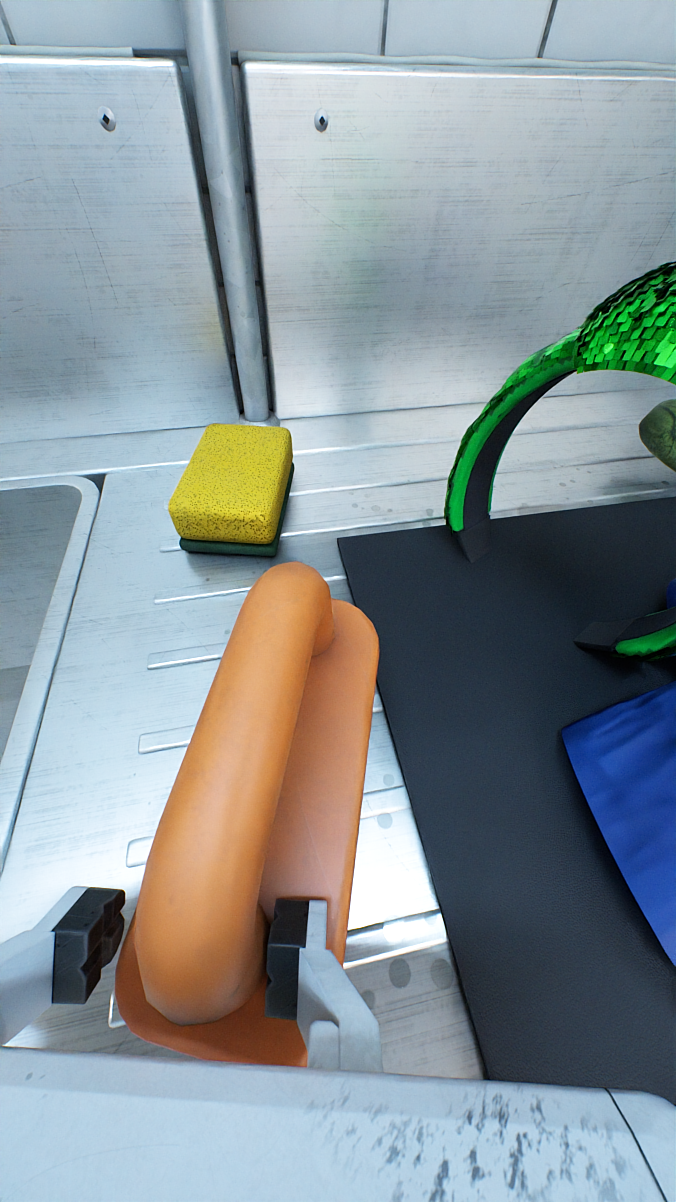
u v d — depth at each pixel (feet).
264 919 0.346
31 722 0.622
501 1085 0.202
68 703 0.651
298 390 1.125
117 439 1.114
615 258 1.004
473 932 0.459
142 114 0.690
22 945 0.296
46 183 0.733
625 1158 0.174
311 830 0.408
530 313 1.073
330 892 0.376
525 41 0.747
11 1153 0.168
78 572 0.819
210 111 0.674
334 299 0.964
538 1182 0.166
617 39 0.765
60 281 0.846
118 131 0.701
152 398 1.071
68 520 1.083
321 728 0.472
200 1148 0.172
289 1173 0.166
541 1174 0.168
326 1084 0.198
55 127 0.685
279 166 0.770
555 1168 0.170
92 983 0.320
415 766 0.571
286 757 0.307
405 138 0.771
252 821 0.263
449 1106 0.190
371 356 1.087
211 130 0.692
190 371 1.034
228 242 0.813
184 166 0.748
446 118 0.759
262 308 1.012
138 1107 0.185
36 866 0.515
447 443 1.143
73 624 0.747
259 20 0.677
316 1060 0.227
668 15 0.753
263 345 1.080
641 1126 0.185
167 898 0.236
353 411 1.207
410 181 0.821
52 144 0.699
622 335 0.411
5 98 0.652
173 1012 0.240
